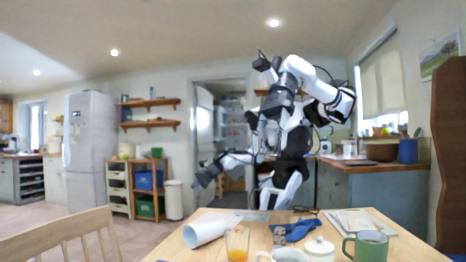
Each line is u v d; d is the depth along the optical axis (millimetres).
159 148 2877
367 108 2145
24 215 2513
